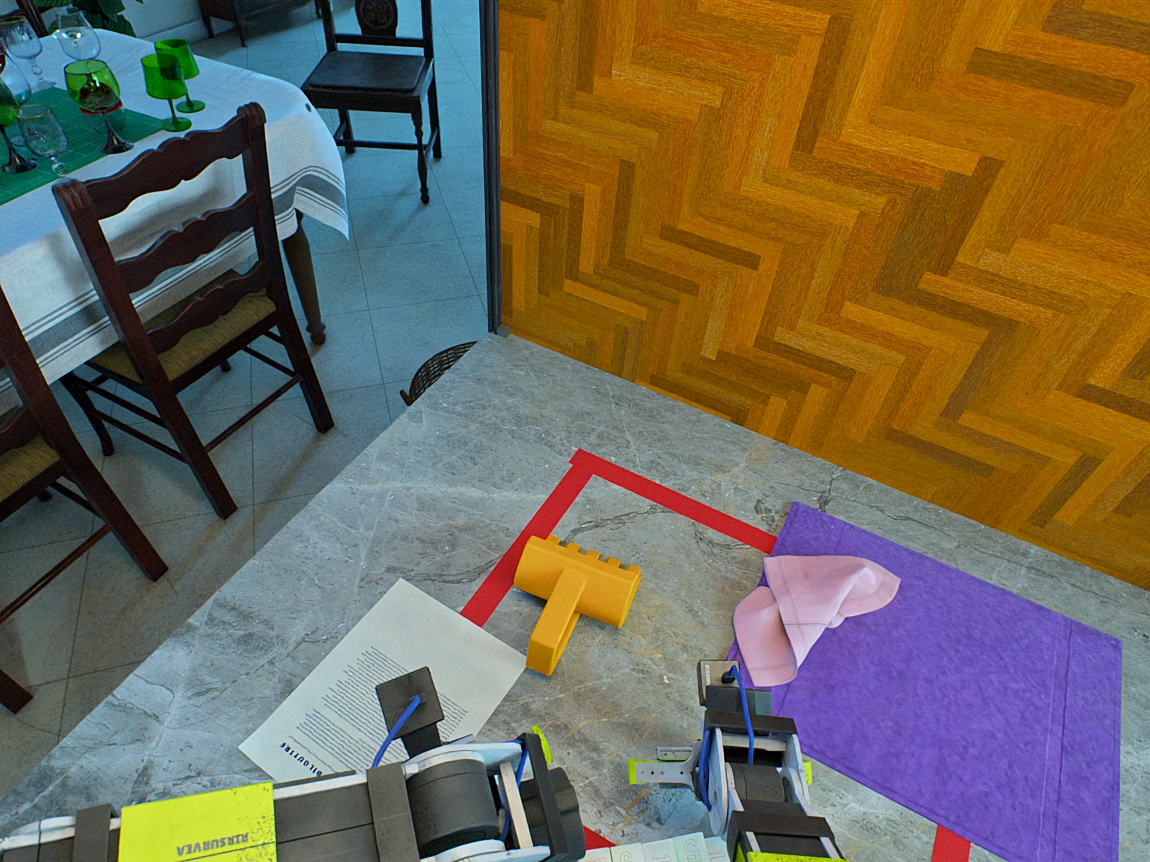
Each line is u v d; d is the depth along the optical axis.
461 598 0.974
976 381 0.975
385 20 2.948
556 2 0.933
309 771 0.809
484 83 1.038
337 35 2.986
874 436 1.113
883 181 0.875
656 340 1.207
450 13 4.866
